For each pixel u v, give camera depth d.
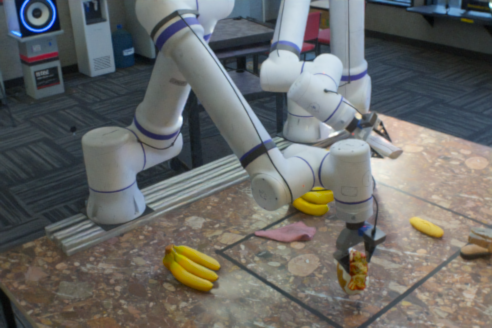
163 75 1.850
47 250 1.975
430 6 7.064
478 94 5.743
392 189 2.247
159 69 1.852
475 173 2.331
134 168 2.025
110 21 7.170
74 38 6.861
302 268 1.821
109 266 1.877
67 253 1.934
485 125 5.033
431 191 2.217
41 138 5.233
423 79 6.229
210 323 1.612
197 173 2.360
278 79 1.931
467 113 5.301
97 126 5.429
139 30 7.113
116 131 2.011
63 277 1.833
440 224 2.006
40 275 1.847
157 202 2.158
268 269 1.825
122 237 2.030
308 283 1.751
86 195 4.220
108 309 1.684
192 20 1.573
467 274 1.746
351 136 1.852
